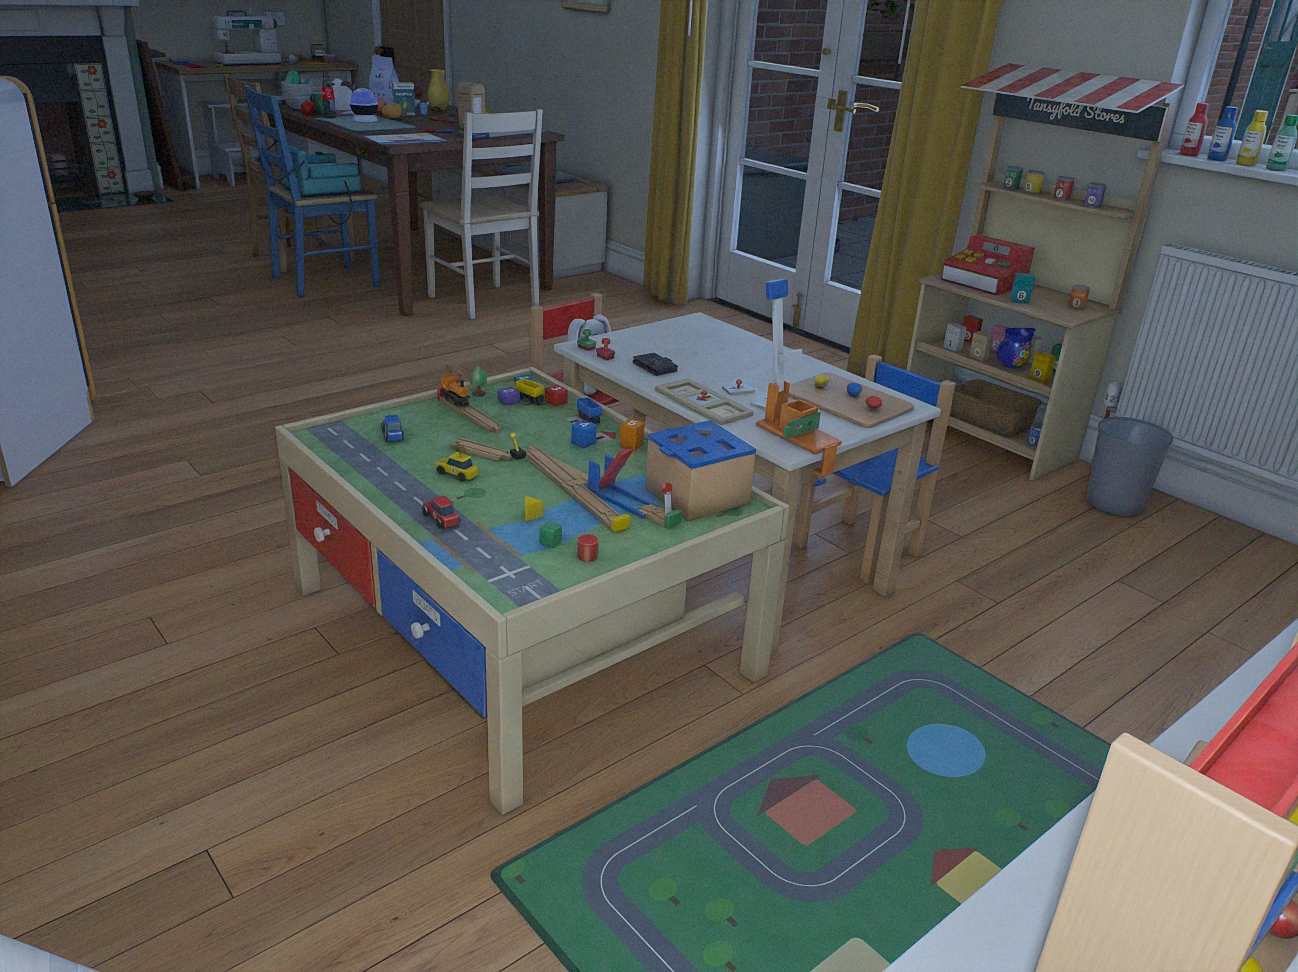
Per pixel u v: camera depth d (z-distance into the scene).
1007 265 3.443
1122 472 3.199
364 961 1.715
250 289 4.911
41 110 6.355
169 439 3.429
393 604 2.172
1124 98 3.019
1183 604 2.823
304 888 1.841
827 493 3.312
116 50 6.185
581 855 1.931
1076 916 0.580
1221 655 2.617
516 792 2.015
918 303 3.630
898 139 3.726
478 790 2.075
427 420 2.582
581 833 1.979
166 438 3.435
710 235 4.968
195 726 2.201
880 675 2.465
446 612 1.974
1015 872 0.965
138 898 1.806
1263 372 3.026
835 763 2.186
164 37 6.683
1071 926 0.584
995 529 3.152
